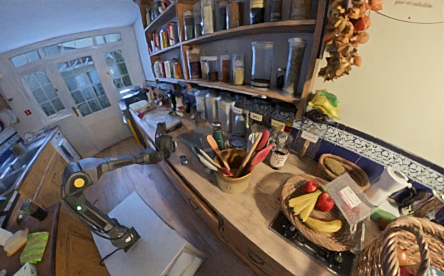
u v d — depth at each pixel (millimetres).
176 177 760
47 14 562
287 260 325
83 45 4078
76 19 888
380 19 223
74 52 1319
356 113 438
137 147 2340
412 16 146
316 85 525
